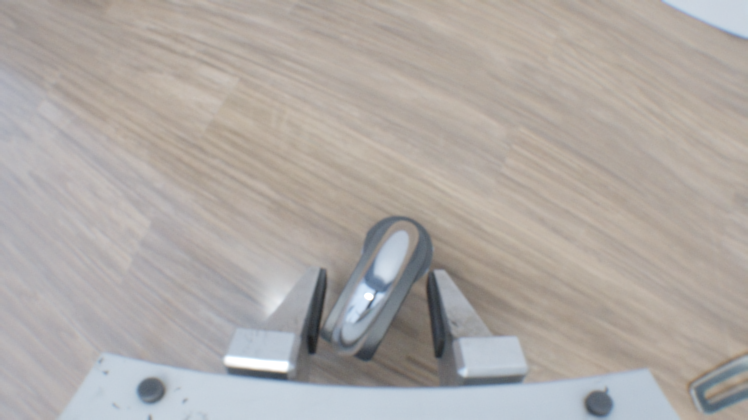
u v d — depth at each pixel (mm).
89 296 157
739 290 144
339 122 168
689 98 165
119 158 171
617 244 152
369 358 105
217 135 170
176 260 159
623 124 163
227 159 167
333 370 148
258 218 161
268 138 168
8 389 149
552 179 159
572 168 160
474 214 158
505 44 173
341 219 160
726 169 156
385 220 120
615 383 67
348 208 160
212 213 163
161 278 158
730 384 136
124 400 62
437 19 177
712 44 171
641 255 150
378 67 173
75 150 174
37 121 180
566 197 157
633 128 162
